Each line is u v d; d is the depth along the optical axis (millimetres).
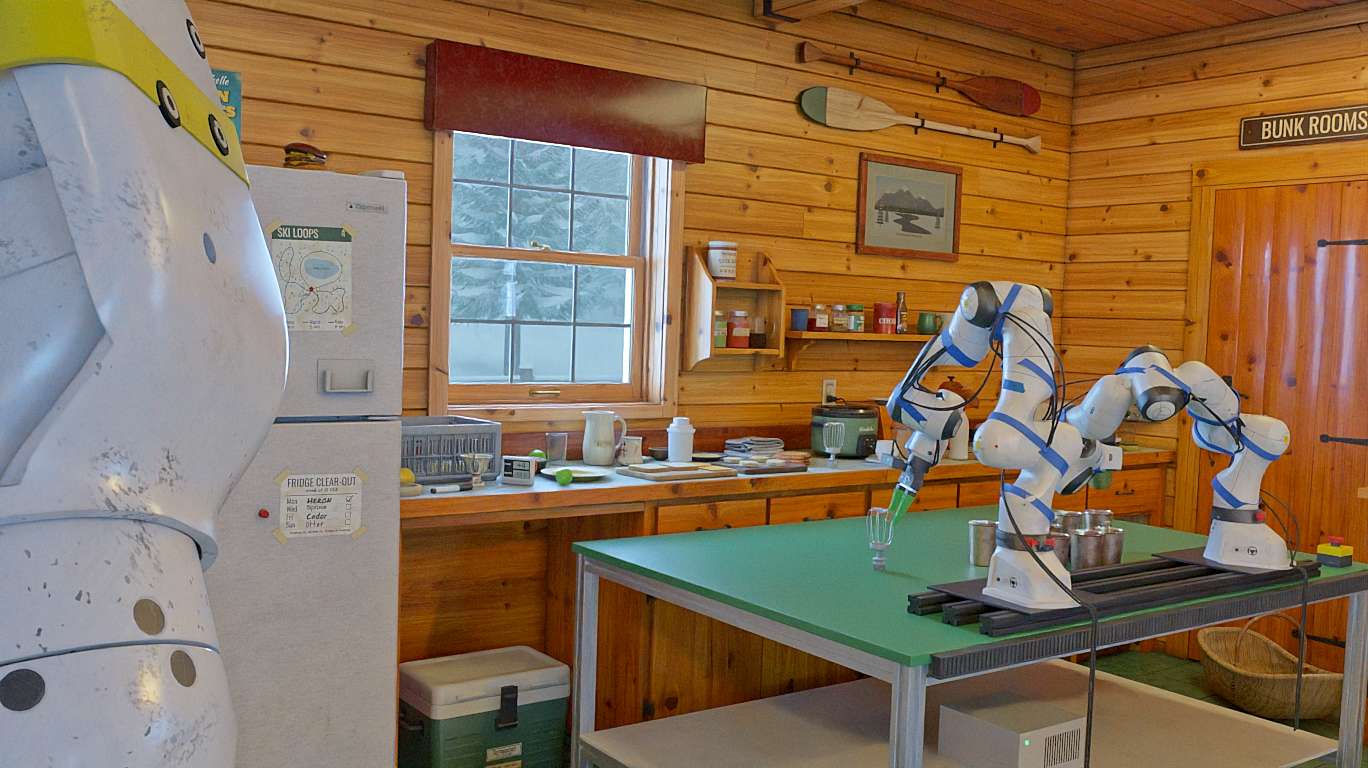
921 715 2379
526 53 4013
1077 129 5724
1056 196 5719
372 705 3015
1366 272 4655
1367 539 4201
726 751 3286
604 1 4177
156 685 240
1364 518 4668
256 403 297
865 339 4791
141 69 261
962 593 2691
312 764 2933
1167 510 5365
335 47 3632
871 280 5031
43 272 244
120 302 241
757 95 4607
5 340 242
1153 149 5405
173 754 240
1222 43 5119
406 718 3613
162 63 278
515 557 4105
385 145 3746
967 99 5306
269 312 308
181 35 311
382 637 3019
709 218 4511
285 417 2911
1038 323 2662
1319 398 4804
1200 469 5216
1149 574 3018
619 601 3815
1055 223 5728
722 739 3380
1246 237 5041
